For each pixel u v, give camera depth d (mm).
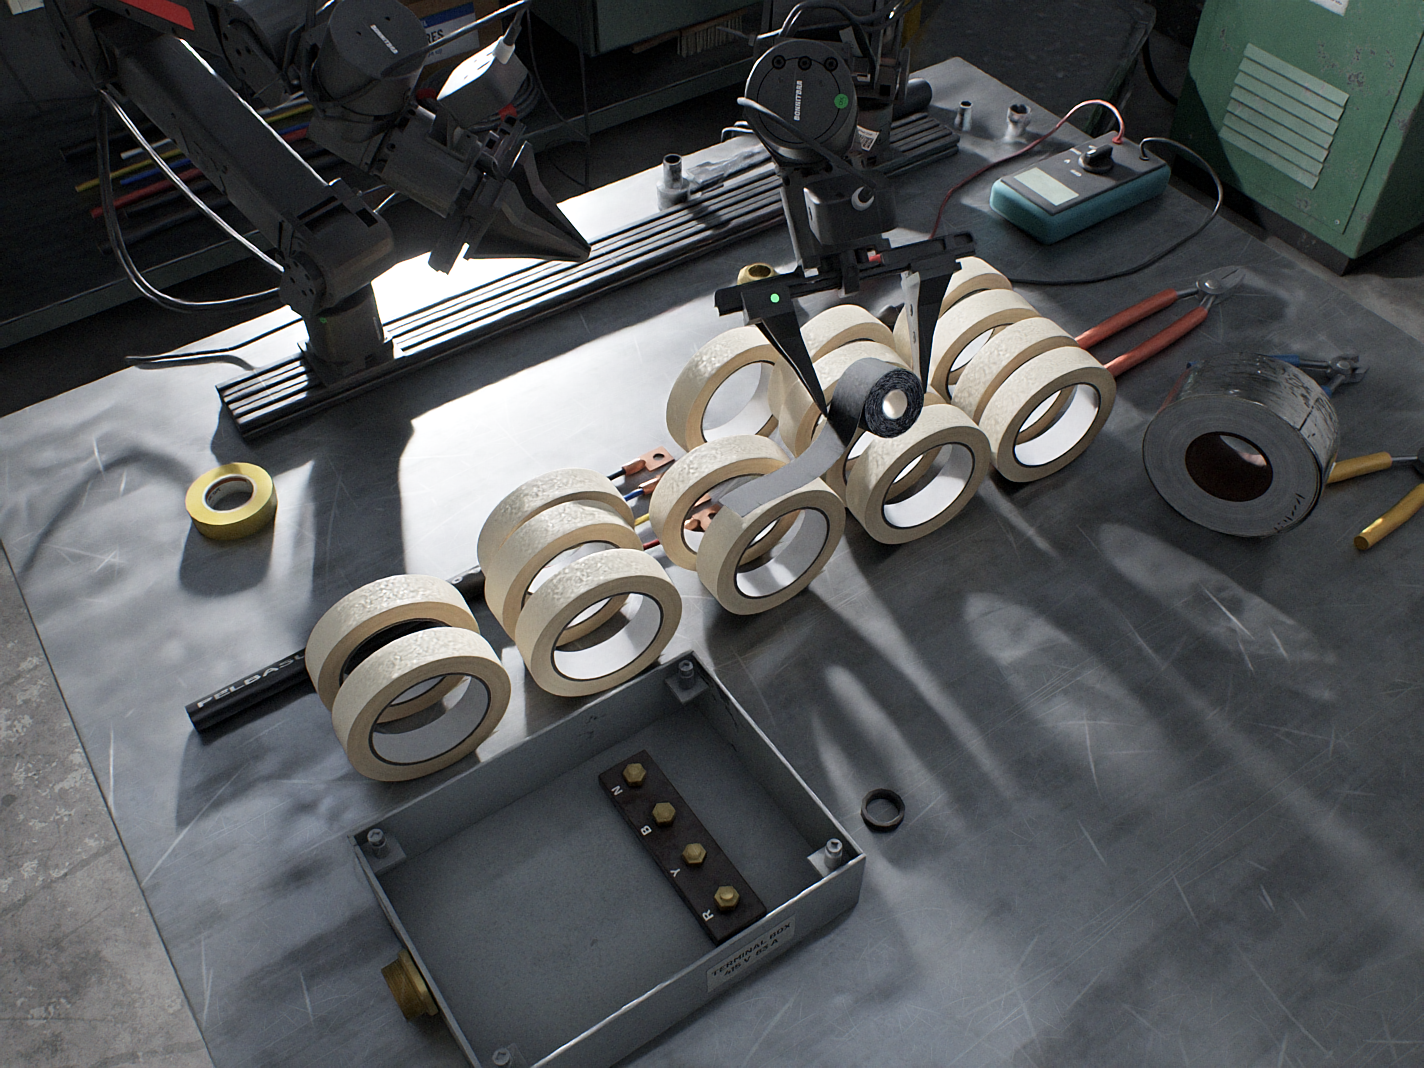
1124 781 828
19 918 1676
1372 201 2417
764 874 784
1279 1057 708
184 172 2489
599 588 802
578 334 1134
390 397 1081
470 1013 727
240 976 745
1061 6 2618
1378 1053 708
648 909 769
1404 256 2622
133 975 1624
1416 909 765
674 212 1225
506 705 831
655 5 2560
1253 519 944
